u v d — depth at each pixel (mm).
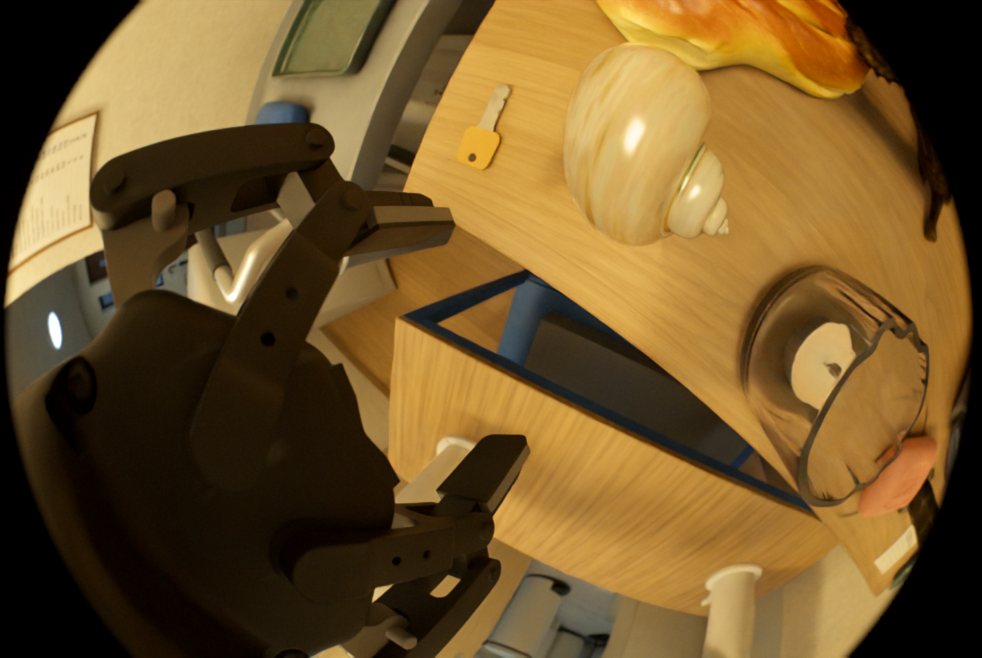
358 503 51
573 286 142
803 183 67
